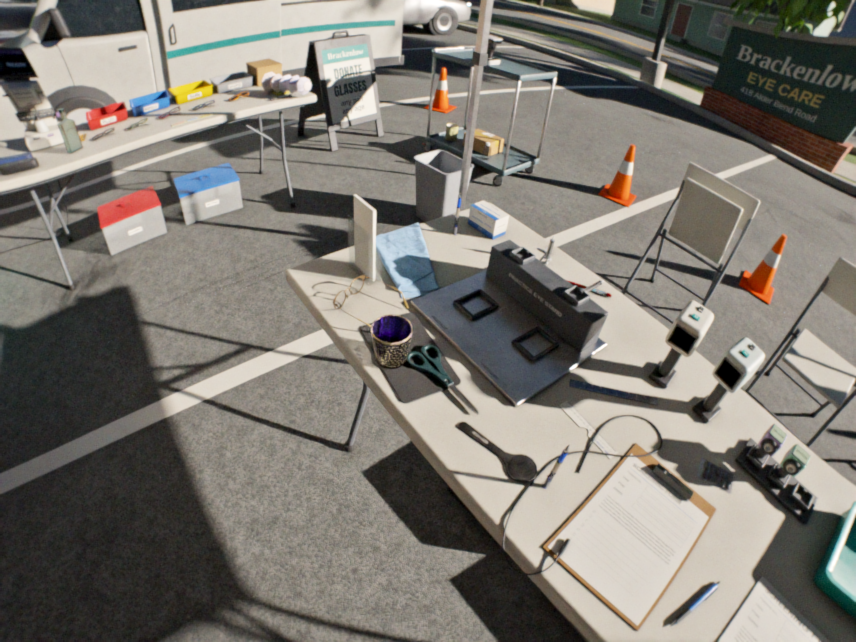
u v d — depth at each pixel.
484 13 1.669
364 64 3.446
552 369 1.024
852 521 0.760
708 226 1.999
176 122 2.097
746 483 0.831
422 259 1.295
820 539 0.732
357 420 1.576
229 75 2.614
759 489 0.819
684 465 0.866
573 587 0.681
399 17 4.533
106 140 1.950
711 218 1.960
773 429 0.817
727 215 1.877
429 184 2.635
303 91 2.322
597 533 0.752
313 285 1.186
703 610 0.639
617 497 0.807
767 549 0.718
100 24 2.874
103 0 2.799
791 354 1.585
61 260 2.068
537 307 1.130
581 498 0.808
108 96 3.215
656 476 0.842
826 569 0.645
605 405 0.974
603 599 0.662
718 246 2.011
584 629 0.637
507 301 1.183
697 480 0.839
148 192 2.552
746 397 1.014
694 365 1.084
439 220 1.466
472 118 2.020
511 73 2.723
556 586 0.683
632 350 1.106
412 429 0.900
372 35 4.509
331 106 3.387
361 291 1.183
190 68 3.519
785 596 0.652
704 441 0.912
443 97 4.457
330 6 3.995
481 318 1.128
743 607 0.637
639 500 0.802
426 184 2.656
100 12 2.830
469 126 2.054
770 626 0.614
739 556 0.711
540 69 3.024
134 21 3.005
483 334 1.088
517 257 1.137
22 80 1.781
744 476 0.845
